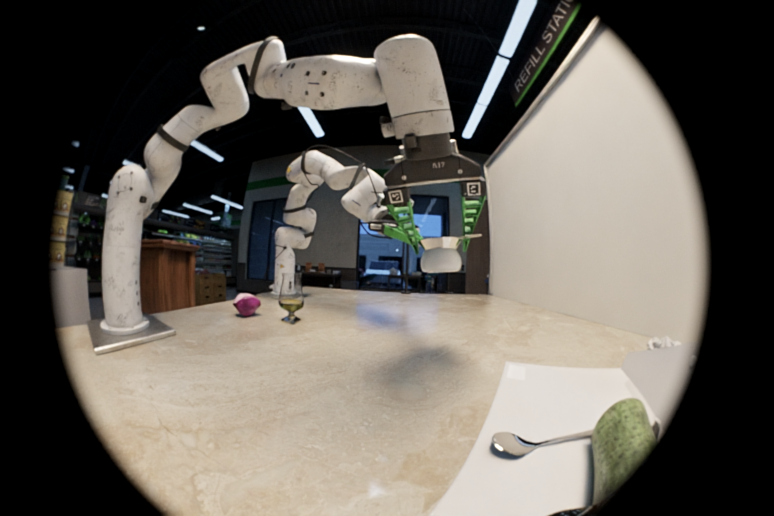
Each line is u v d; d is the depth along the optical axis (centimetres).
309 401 17.6
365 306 76.8
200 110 21.5
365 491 7.2
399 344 37.7
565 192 51.7
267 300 71.7
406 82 15.0
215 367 19.0
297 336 37.7
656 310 13.2
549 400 13.6
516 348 31.4
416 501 6.2
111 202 10.4
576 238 48.4
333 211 497.5
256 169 525.6
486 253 249.7
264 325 41.4
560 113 41.1
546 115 49.9
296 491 6.3
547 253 66.6
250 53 16.4
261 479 6.3
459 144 472.6
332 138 504.4
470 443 11.3
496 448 9.7
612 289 31.0
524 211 83.7
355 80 15.7
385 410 17.3
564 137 44.2
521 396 16.2
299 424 13.6
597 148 29.8
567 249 53.7
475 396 18.7
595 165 33.1
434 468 9.2
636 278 21.6
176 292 87.2
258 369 22.0
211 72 16.0
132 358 10.5
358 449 11.5
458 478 7.6
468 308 76.1
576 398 11.8
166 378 11.9
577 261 48.1
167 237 374.8
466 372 25.0
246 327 37.7
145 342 15.7
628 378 8.9
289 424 13.3
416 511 5.4
